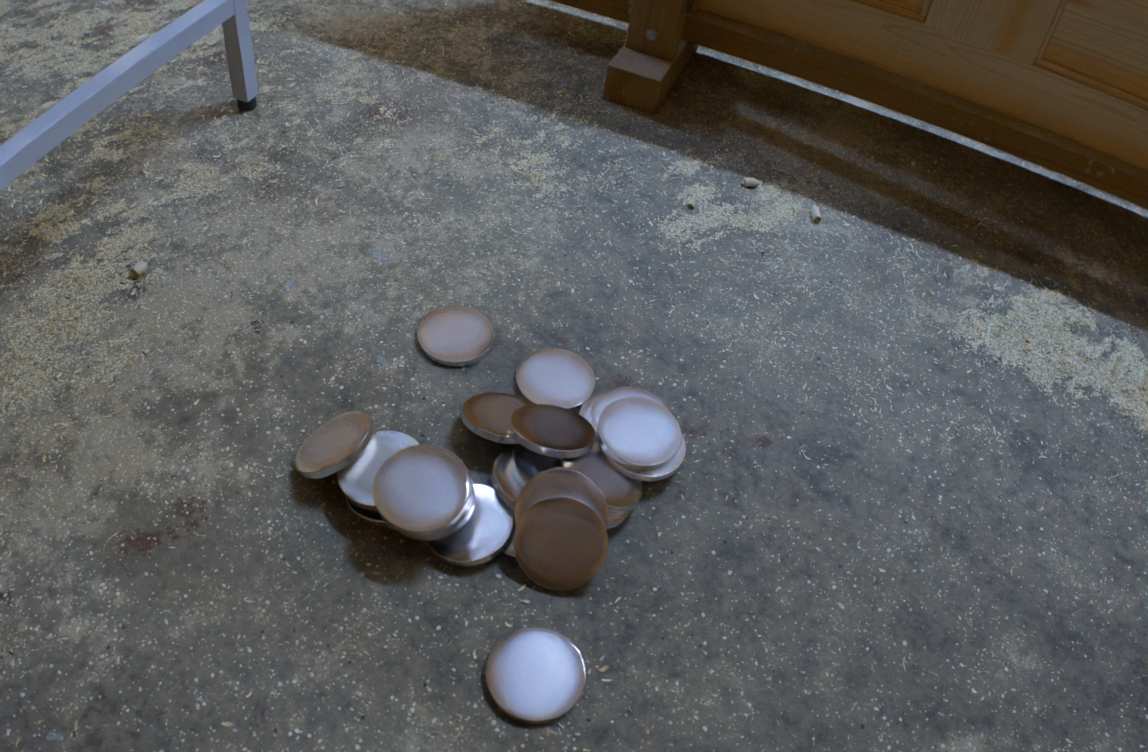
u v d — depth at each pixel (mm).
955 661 918
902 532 1025
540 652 878
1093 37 1335
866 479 1073
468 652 881
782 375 1173
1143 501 1088
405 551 950
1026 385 1208
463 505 920
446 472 940
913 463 1096
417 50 1625
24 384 1034
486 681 853
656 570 965
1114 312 1340
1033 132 1450
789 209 1413
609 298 1236
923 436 1127
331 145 1407
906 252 1375
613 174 1425
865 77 1508
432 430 1059
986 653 927
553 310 1210
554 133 1484
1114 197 1568
